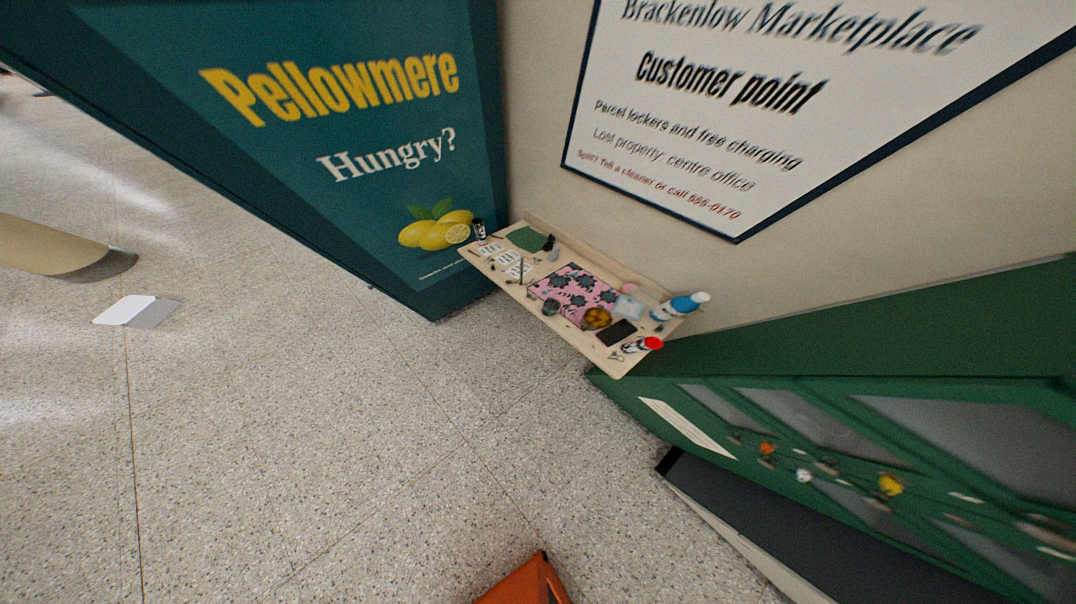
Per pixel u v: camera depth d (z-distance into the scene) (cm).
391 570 101.9
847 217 37.7
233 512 111.9
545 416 138.2
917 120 27.6
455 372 152.5
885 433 31.9
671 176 51.1
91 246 183.9
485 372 152.8
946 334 27.7
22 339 161.0
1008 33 21.7
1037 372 20.0
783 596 99.4
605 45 43.0
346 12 38.3
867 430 33.5
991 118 25.1
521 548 106.4
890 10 24.4
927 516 37.0
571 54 48.7
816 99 31.4
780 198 41.1
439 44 48.2
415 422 135.3
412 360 156.7
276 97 41.2
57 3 26.4
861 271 41.1
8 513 110.5
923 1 23.1
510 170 92.4
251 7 33.2
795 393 38.0
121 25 29.2
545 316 79.3
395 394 144.0
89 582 98.6
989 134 25.8
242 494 115.8
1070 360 19.4
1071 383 18.3
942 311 30.6
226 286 190.2
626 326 76.5
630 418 138.3
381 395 143.6
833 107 30.9
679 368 66.9
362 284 193.6
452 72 53.4
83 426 131.6
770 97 34.0
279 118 43.4
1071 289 23.7
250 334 165.9
